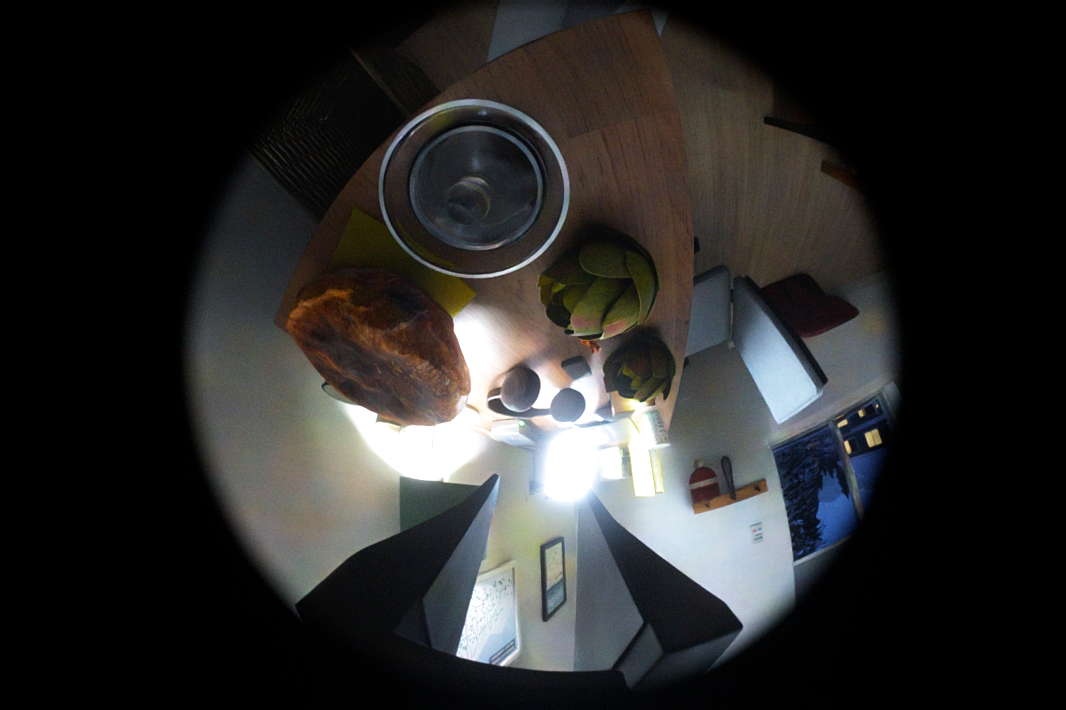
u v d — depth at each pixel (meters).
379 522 0.350
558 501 1.191
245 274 0.205
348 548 0.258
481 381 0.438
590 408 0.583
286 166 0.227
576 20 0.222
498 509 0.731
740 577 0.633
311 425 0.302
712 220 0.822
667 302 0.278
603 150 0.137
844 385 0.771
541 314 0.293
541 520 0.959
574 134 0.127
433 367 0.153
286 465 0.227
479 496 0.071
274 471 0.201
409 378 0.165
